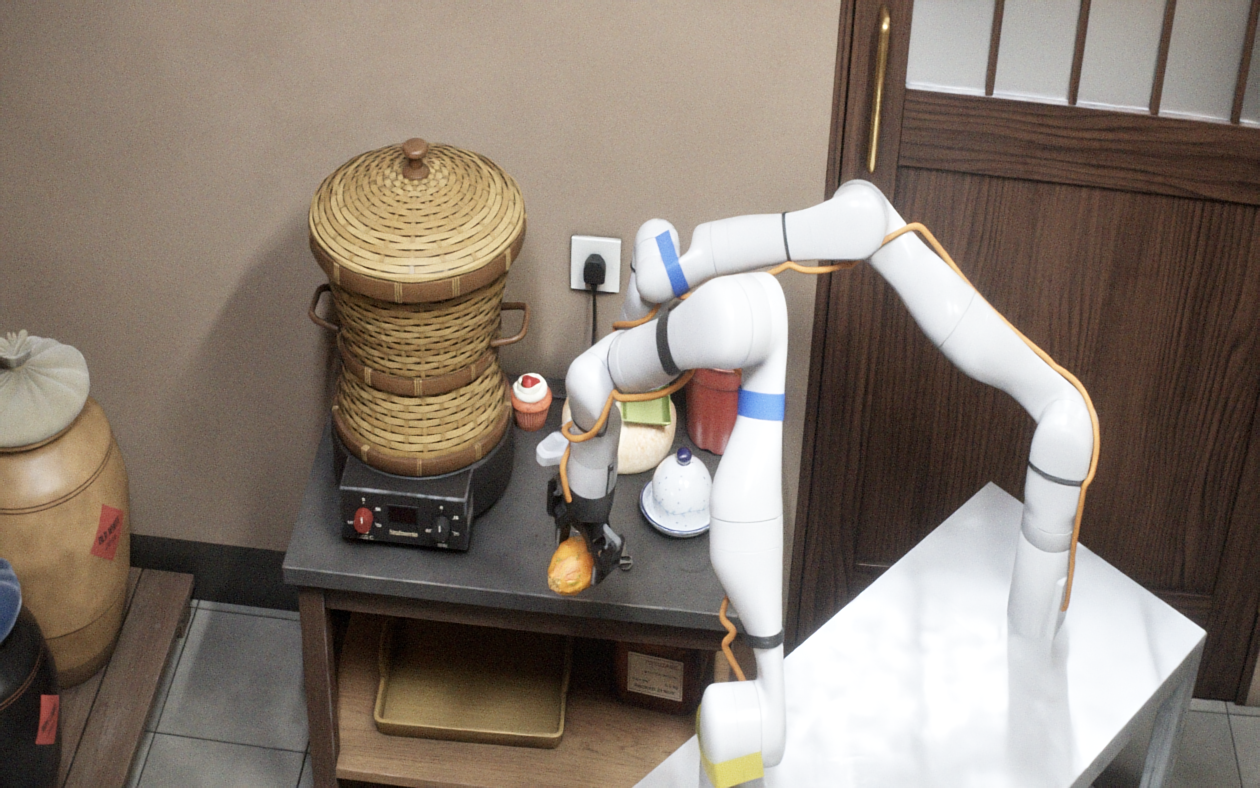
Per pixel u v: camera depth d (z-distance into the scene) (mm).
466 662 3360
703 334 2210
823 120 3041
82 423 3207
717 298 2188
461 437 2945
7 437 3077
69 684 3362
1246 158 2995
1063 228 3106
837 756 2690
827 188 3099
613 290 3224
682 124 3070
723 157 3092
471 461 2962
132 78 3123
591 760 3209
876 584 2959
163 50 3092
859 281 3182
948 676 2814
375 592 2946
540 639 3410
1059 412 2725
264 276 3290
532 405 3176
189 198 3227
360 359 2902
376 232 2775
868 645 2858
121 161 3203
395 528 2949
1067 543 2796
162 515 3576
